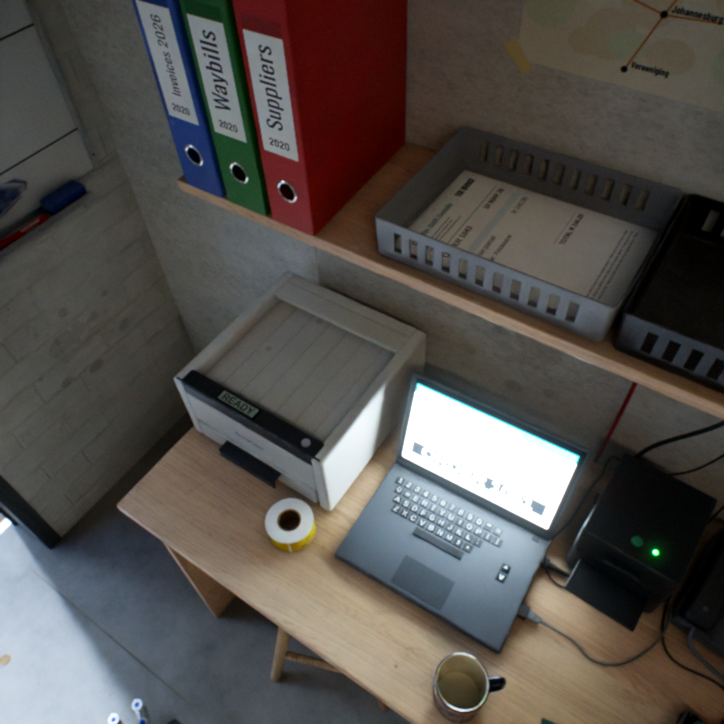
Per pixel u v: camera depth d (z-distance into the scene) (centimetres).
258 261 156.3
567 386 122.6
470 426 112.0
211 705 169.6
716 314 76.6
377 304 140.1
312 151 81.1
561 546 116.1
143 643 180.6
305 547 118.1
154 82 132.3
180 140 92.7
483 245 86.0
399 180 97.6
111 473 210.1
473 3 83.1
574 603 109.5
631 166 85.7
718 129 76.4
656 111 79.1
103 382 189.2
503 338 123.8
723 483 116.1
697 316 76.5
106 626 184.1
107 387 191.6
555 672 102.7
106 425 198.2
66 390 178.2
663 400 110.9
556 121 87.5
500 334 123.6
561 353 117.5
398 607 110.4
